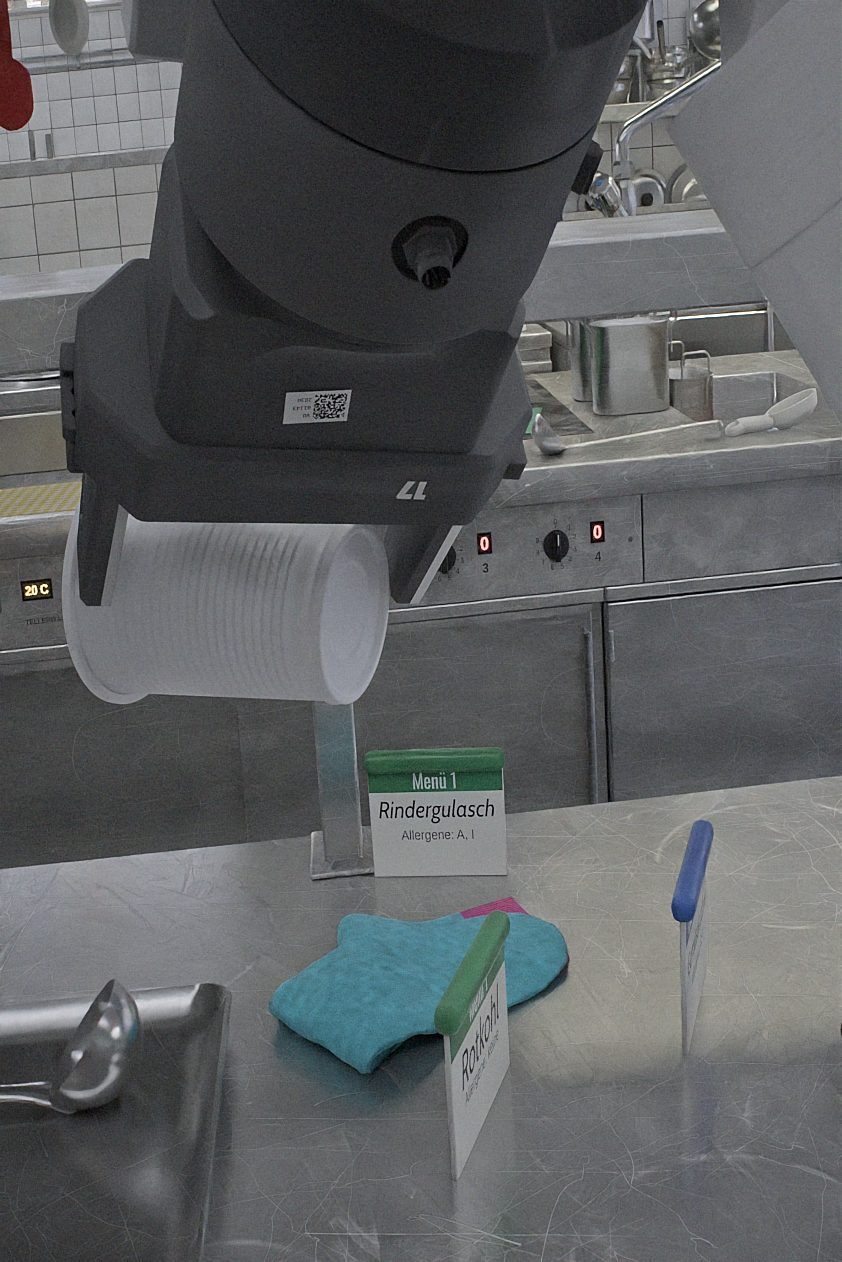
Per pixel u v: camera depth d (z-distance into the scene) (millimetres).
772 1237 648
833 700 2322
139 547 412
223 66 265
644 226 937
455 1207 687
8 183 4948
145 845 2317
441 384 335
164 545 410
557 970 874
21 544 2150
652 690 2297
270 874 1047
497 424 365
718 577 2266
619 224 1009
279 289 285
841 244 206
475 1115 733
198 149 283
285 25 246
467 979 711
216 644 406
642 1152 714
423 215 266
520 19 240
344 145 256
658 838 1048
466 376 335
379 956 857
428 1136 741
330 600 402
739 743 2326
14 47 9160
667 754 2322
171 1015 858
